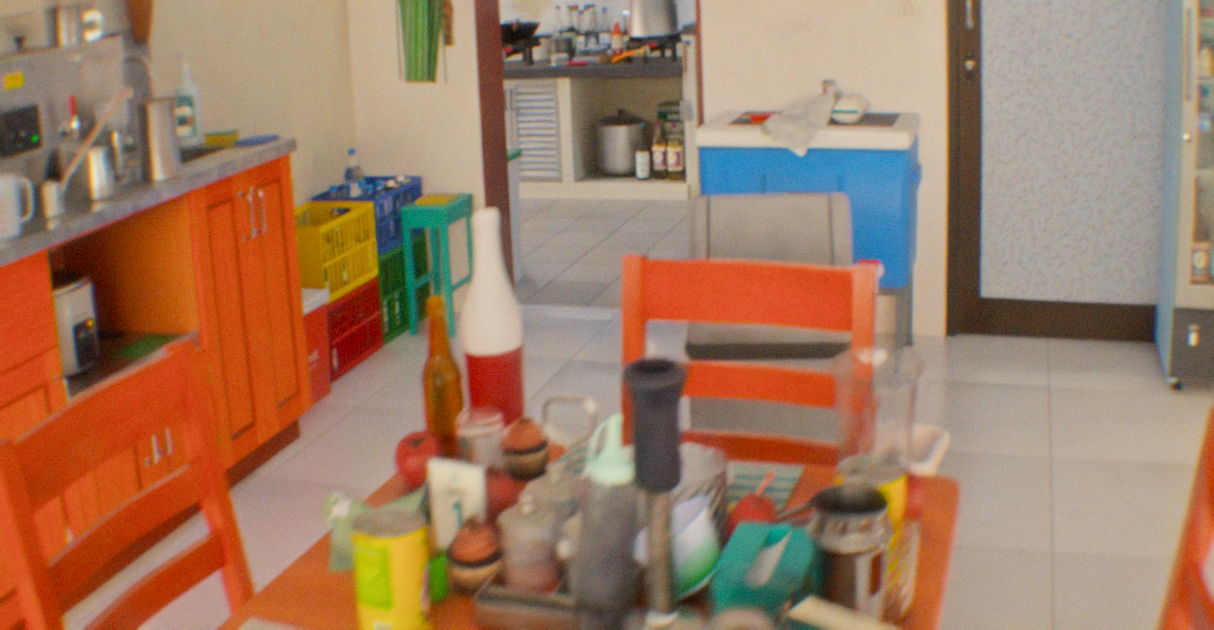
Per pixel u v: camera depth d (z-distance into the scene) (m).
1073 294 4.558
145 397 1.612
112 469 3.130
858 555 1.124
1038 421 3.877
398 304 5.115
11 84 2.961
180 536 3.446
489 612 1.267
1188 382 4.085
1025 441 3.738
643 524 1.373
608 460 1.153
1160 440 3.652
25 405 2.806
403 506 1.532
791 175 4.265
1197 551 1.254
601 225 6.788
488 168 5.216
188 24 4.208
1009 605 2.849
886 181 4.160
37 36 3.478
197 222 3.449
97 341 3.296
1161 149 4.327
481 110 5.150
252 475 3.845
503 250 5.395
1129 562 2.973
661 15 7.222
